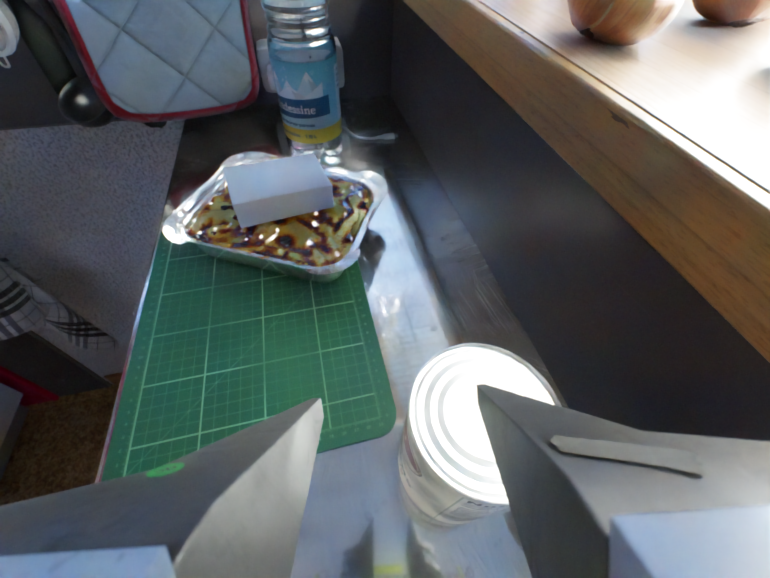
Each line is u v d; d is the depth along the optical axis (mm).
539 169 279
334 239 360
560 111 226
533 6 308
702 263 157
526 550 62
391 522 239
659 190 171
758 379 156
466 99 377
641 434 51
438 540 233
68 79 469
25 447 1074
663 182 168
